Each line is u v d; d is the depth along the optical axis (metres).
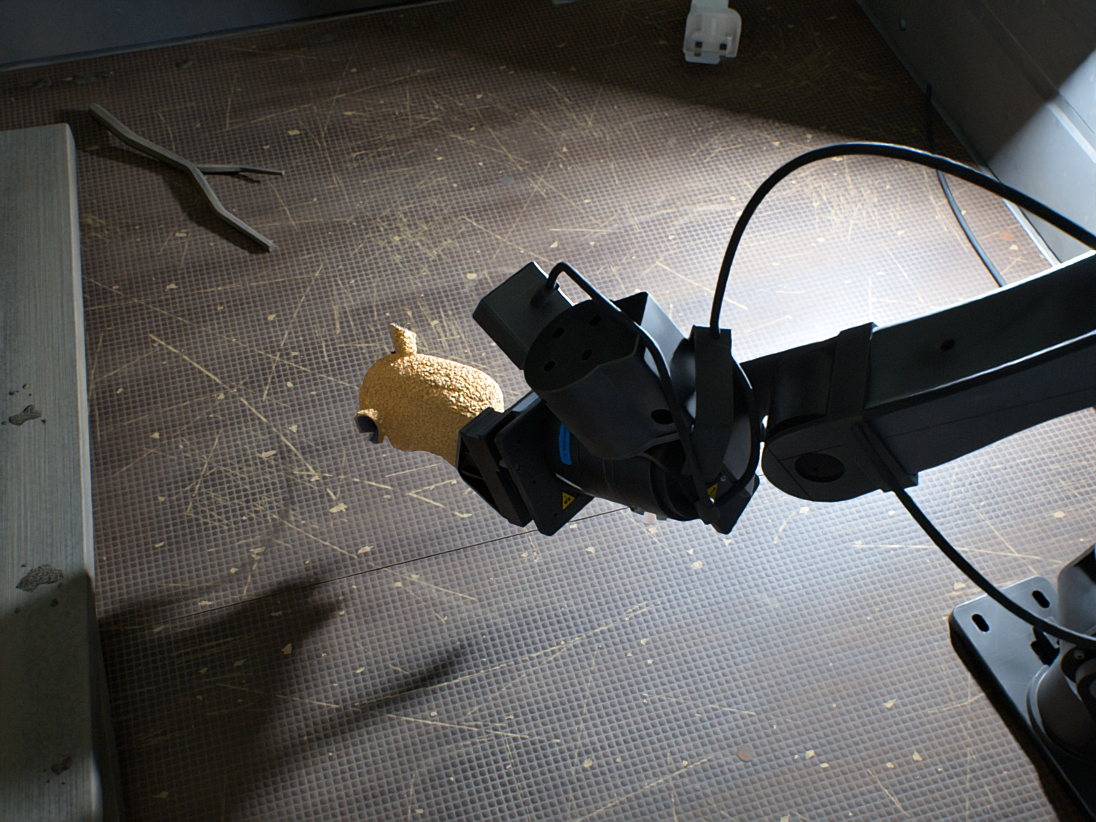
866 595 0.874
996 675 0.828
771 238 1.079
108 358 0.989
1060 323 0.551
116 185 1.104
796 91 1.195
